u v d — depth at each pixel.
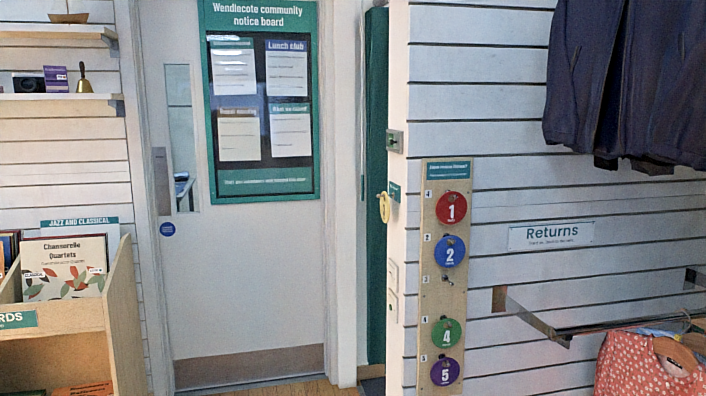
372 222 2.296
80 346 2.202
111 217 2.112
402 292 1.348
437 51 1.210
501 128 1.294
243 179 2.351
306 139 2.383
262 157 2.352
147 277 2.232
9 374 2.153
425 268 1.307
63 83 1.861
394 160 1.361
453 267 1.327
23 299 1.838
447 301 1.344
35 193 2.049
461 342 1.382
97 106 2.038
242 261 2.445
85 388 2.135
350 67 2.212
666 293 1.549
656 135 0.888
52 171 2.047
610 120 1.050
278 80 2.296
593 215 1.435
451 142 1.268
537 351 1.473
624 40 0.996
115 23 2.005
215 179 2.321
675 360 1.201
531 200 1.360
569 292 1.456
